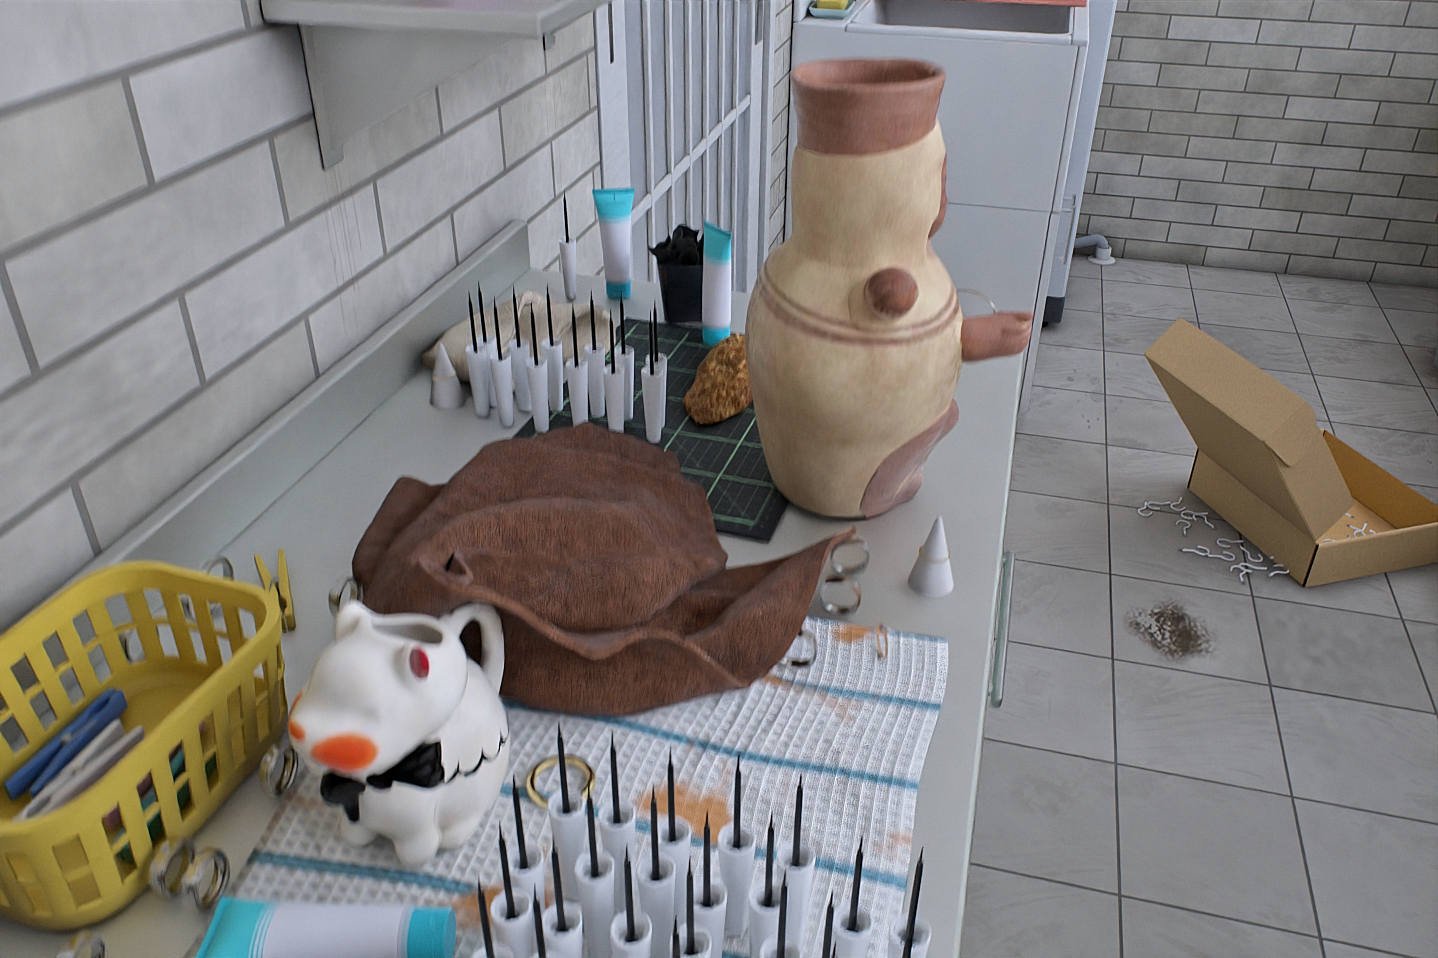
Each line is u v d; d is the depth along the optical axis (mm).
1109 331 3103
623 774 589
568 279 1090
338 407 861
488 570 651
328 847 547
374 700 485
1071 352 2992
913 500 810
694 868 539
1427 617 2078
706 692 618
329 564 742
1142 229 3499
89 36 608
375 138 887
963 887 534
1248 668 1958
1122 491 2427
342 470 839
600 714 611
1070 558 2223
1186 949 1496
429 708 499
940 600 714
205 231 716
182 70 678
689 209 1798
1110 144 3399
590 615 641
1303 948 1498
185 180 693
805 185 690
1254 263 3465
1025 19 2649
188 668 642
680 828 489
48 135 592
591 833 456
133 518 691
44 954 501
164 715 620
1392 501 2313
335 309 867
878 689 642
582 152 1303
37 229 594
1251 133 3286
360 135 867
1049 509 2367
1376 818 1683
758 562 747
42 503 622
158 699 631
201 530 729
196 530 724
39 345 605
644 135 1561
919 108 657
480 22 702
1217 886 1580
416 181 956
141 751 500
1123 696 1897
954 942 509
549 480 762
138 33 641
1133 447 2582
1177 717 1857
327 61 794
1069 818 1679
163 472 711
